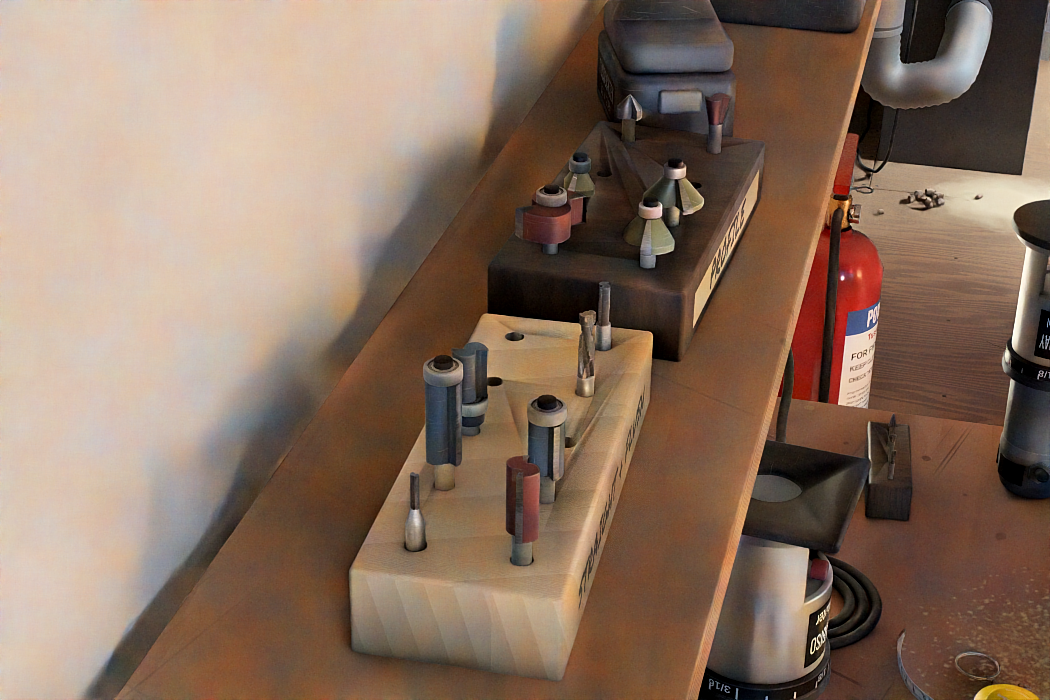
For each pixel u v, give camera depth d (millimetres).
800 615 940
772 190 906
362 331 794
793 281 815
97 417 546
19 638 515
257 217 653
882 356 3332
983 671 1115
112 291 545
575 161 788
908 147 4131
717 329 773
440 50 857
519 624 555
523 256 759
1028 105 4020
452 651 565
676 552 626
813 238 858
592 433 633
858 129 4336
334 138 725
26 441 504
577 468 613
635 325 743
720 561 622
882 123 4121
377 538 575
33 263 495
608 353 685
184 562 628
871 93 3768
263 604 597
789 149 954
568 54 1140
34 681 527
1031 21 3934
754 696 957
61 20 493
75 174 512
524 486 546
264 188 657
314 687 559
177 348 598
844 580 1189
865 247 2673
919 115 4091
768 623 938
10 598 506
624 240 775
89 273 528
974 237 3799
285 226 683
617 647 579
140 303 565
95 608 562
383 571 559
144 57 546
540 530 580
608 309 680
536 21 1043
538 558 566
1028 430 1260
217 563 617
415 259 861
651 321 740
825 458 965
